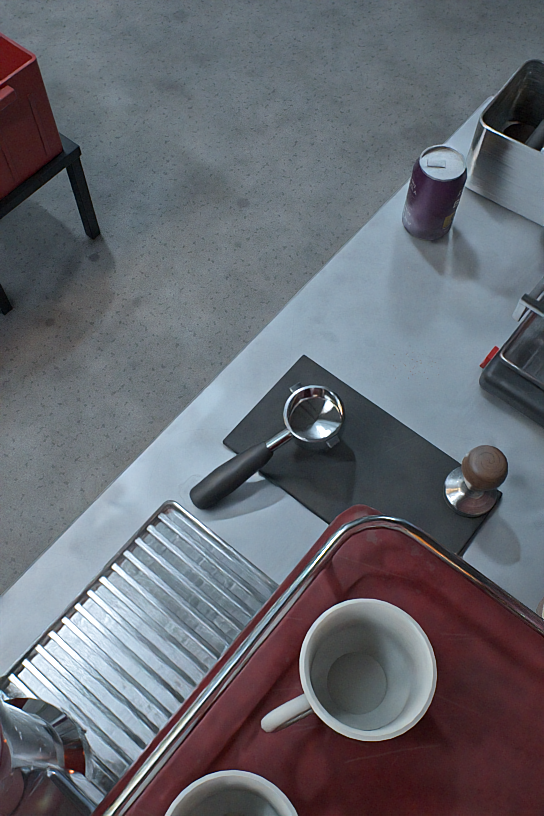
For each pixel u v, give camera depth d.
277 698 0.407
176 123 2.369
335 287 1.009
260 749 0.396
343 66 2.485
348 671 0.406
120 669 0.702
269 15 2.590
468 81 2.458
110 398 1.950
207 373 1.984
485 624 0.424
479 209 1.068
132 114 2.385
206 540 0.765
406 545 0.445
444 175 0.948
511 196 1.045
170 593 0.732
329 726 0.353
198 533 0.768
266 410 0.921
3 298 2.011
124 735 0.686
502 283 1.014
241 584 0.737
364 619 0.388
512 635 0.422
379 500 0.872
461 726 0.401
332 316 0.989
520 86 1.077
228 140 2.340
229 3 2.616
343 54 2.509
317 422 0.869
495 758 0.395
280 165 2.297
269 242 2.171
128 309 2.069
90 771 0.538
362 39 2.541
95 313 2.062
